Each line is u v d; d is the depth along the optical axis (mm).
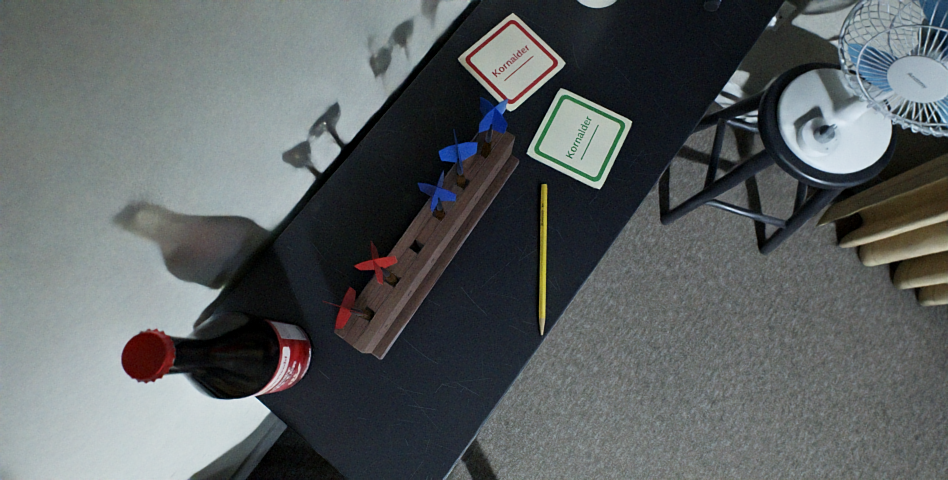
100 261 398
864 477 1292
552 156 618
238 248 566
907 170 1303
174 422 720
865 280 1404
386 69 596
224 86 393
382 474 541
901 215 1253
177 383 650
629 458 1304
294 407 556
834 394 1337
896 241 1289
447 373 564
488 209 605
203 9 333
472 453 1308
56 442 503
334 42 477
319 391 560
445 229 539
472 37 657
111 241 394
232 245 551
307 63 462
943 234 1161
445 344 571
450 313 578
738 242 1429
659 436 1316
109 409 549
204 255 517
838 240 1429
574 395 1339
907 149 1254
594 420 1325
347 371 565
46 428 474
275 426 1241
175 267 488
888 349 1362
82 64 288
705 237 1433
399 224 602
